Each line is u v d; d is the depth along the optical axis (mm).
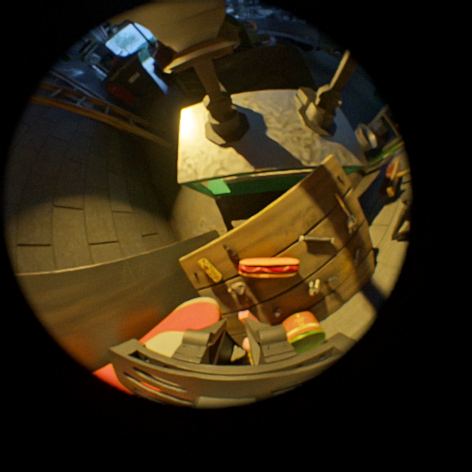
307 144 316
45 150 219
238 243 266
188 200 1105
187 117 537
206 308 171
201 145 477
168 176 1235
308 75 477
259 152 385
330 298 135
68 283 72
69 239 288
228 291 254
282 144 355
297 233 217
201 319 132
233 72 687
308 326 100
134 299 164
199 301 206
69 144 421
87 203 473
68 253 252
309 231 208
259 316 208
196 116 515
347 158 235
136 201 907
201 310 162
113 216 621
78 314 52
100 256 404
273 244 235
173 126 1341
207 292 273
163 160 1301
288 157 344
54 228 229
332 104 173
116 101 1488
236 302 240
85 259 320
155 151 1386
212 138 452
